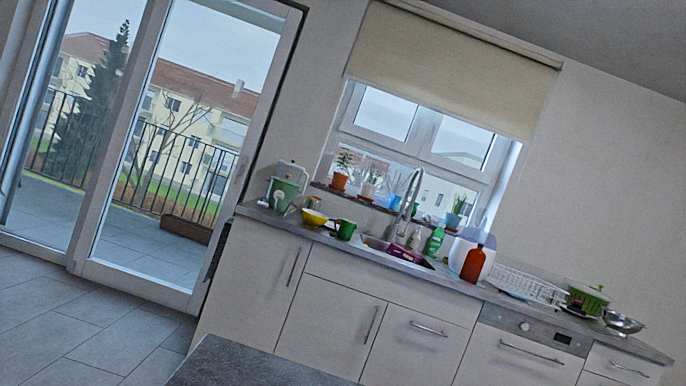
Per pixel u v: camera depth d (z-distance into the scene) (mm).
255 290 1772
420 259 2101
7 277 2082
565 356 1827
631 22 1777
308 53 2270
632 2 1646
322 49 2270
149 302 2358
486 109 2297
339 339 1797
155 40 2250
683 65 1963
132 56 2345
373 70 2267
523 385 1832
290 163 2176
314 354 1799
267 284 1771
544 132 2333
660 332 2436
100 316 2034
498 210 2359
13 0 2212
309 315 1786
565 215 2371
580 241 2384
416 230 2286
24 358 1564
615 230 2385
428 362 1814
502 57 2285
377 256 1741
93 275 2336
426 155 2476
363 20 2250
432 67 2276
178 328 2188
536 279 2387
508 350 1819
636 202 2375
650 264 2404
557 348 1823
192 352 513
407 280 1785
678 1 1547
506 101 2298
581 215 2373
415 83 2277
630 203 2375
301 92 2284
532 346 1820
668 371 2455
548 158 2344
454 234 2341
